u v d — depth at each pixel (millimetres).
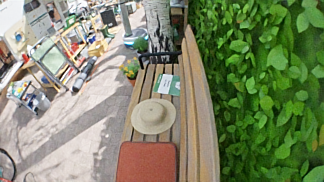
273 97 277
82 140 1112
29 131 1148
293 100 179
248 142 394
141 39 1635
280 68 208
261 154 290
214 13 607
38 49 1117
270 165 210
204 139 328
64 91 1657
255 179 272
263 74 308
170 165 546
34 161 844
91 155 1003
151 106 737
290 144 161
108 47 2391
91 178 841
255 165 304
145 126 735
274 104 270
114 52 2208
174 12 1388
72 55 2099
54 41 1425
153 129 719
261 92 319
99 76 1783
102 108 1383
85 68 1780
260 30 312
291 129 171
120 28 3037
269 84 299
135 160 570
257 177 266
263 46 313
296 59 153
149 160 568
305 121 125
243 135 413
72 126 1231
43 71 1297
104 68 1904
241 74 499
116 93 1520
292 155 149
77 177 829
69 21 1637
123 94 1498
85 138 1129
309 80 118
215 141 283
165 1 924
